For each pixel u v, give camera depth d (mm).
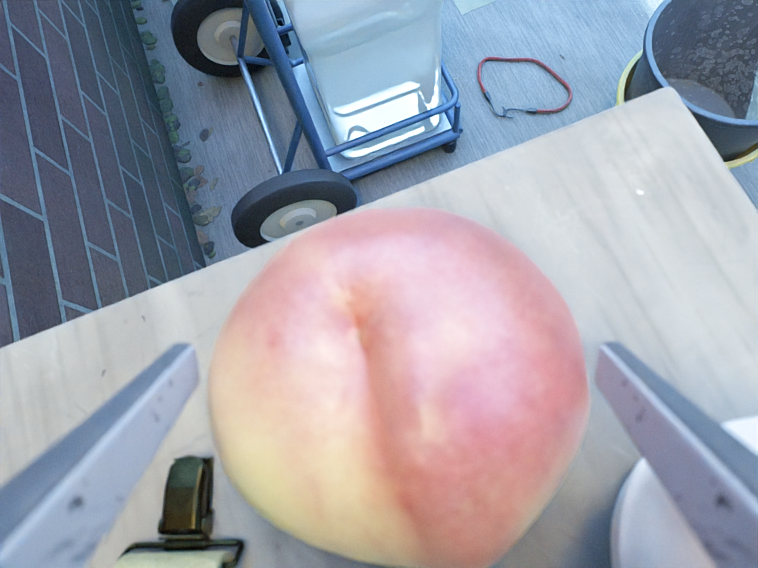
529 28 1266
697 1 871
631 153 171
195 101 1292
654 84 823
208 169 1232
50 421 162
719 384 148
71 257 644
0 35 684
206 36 1156
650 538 101
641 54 958
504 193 171
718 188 165
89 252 691
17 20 746
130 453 77
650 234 162
